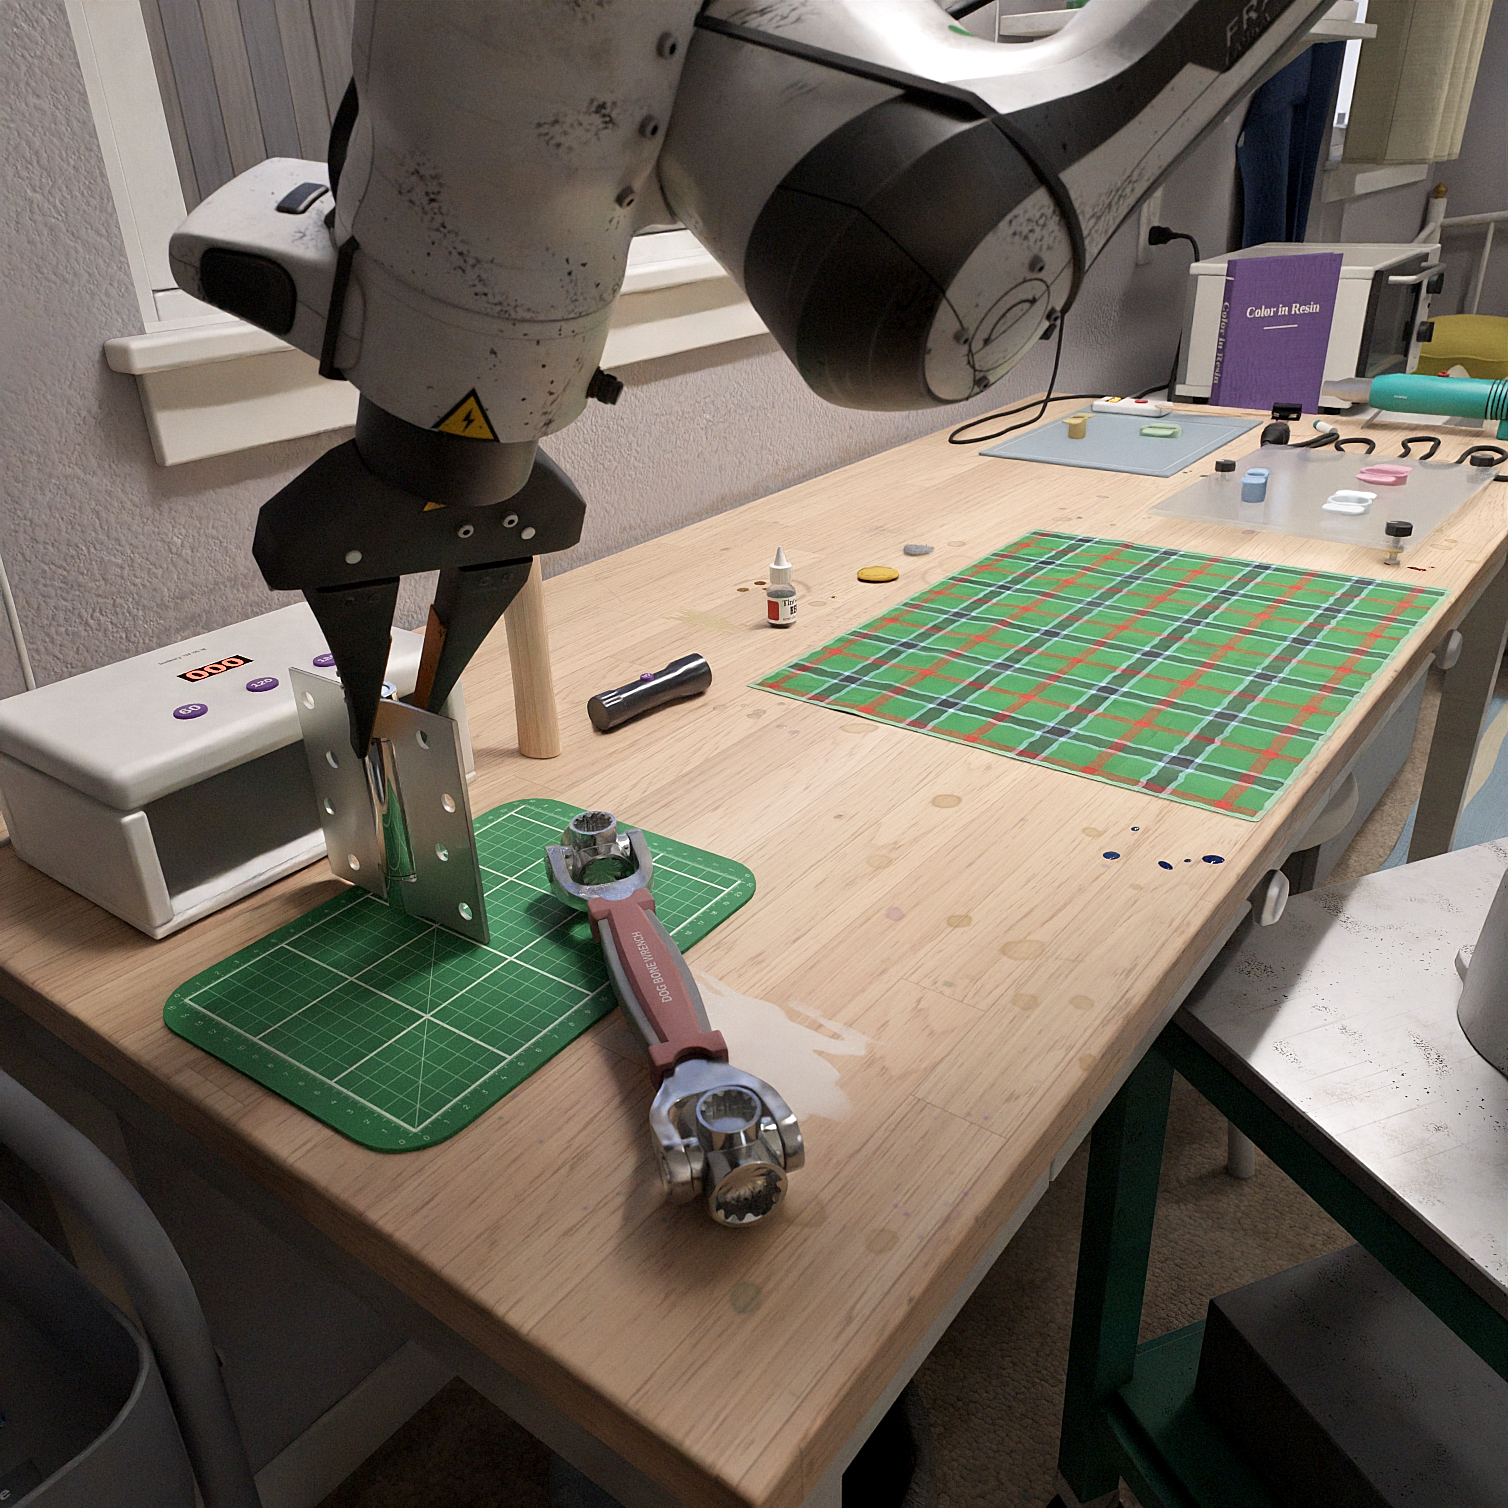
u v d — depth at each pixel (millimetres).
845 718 809
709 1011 543
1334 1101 695
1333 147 2695
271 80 4591
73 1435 494
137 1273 441
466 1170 466
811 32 346
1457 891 875
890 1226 435
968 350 355
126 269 765
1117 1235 904
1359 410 1848
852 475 1375
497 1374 514
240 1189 619
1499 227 3202
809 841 671
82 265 745
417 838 592
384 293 370
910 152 323
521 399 395
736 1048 521
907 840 668
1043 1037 521
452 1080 507
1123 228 1865
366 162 358
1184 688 831
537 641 740
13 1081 495
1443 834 1589
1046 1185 619
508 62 316
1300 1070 718
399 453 423
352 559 457
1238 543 1108
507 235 354
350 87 379
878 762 752
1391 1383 866
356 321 380
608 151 342
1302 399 1753
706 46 360
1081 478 1328
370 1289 564
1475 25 2382
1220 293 1840
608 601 1030
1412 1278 639
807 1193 450
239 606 876
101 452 778
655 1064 471
